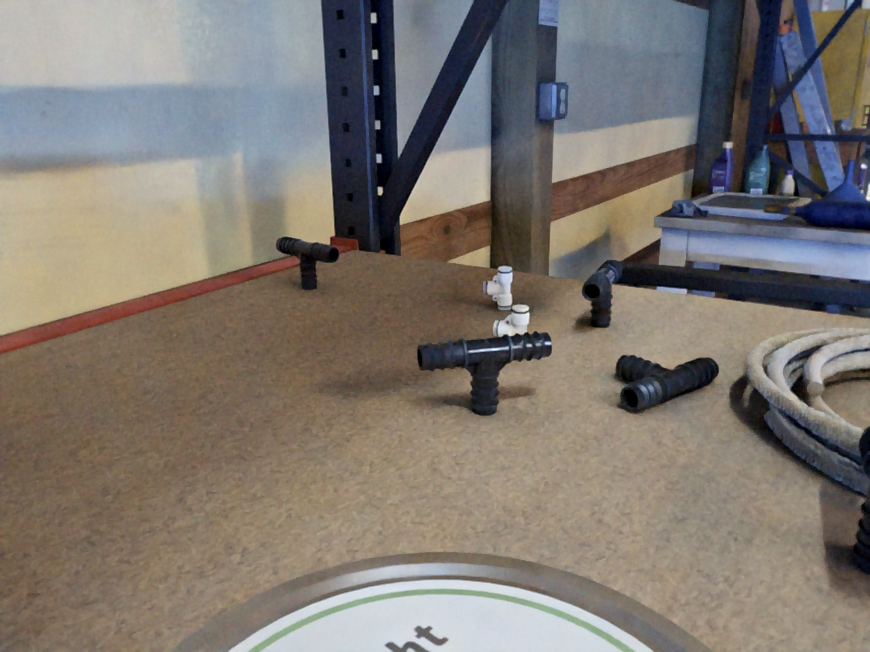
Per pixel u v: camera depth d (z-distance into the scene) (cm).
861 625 32.9
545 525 40.8
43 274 110.8
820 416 44.5
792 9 519.6
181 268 131.9
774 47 348.1
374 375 62.3
